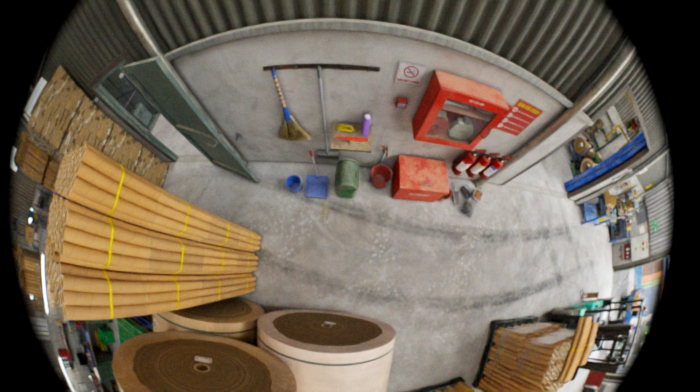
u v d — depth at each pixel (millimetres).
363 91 1440
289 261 2347
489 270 2284
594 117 752
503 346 1674
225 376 682
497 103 1058
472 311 2131
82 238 323
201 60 1058
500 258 2325
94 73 625
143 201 710
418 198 2434
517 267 2272
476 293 2201
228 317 1390
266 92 1480
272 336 1173
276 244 2404
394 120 1735
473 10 615
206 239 1384
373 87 1387
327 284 2275
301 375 984
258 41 994
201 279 1289
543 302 2057
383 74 1252
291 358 1033
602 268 2037
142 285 666
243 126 1941
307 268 2327
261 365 909
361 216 2508
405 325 2121
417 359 1975
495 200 2577
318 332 1406
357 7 792
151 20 559
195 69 1128
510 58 825
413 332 2090
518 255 2325
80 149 325
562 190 2656
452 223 2481
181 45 870
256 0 711
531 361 1108
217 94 1448
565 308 1773
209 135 1638
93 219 400
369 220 2494
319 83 1337
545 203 2568
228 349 994
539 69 767
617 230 1943
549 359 841
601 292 1834
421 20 806
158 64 697
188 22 714
